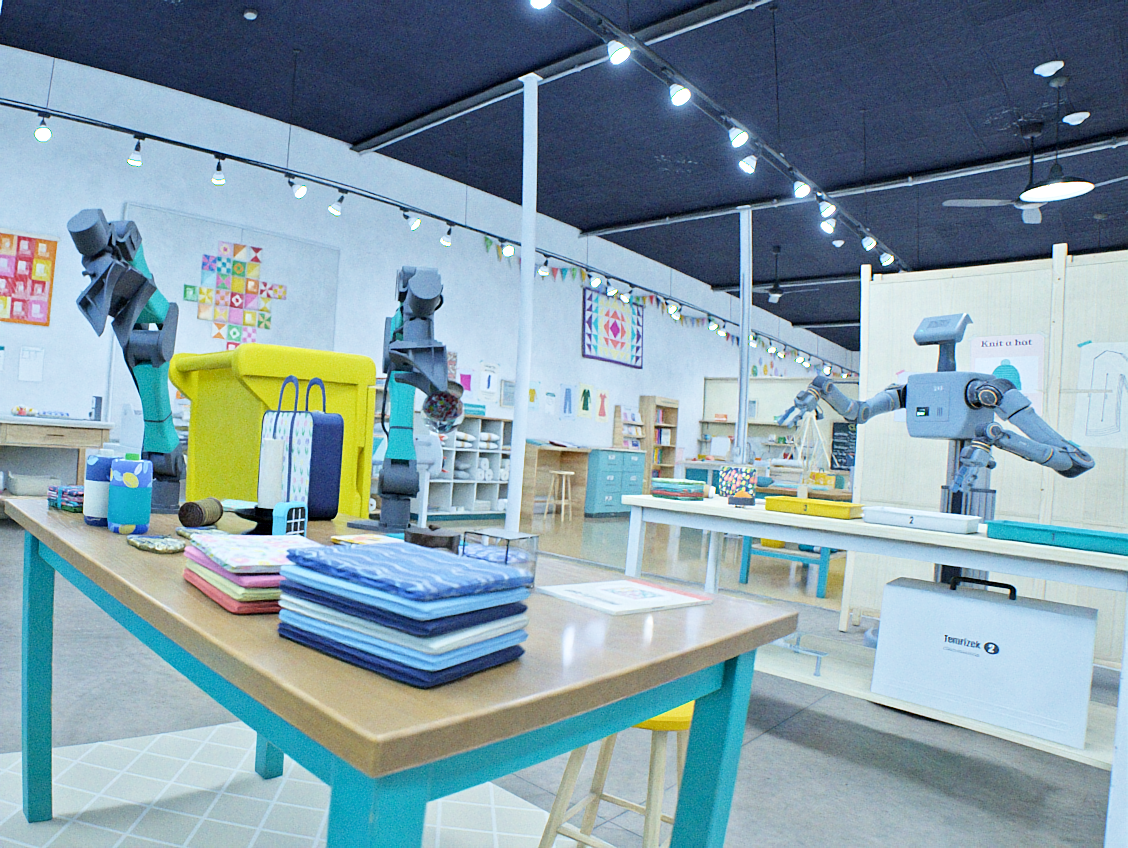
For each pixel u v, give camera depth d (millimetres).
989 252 8455
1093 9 3870
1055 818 1661
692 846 897
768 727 2294
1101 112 4953
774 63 4984
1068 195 4659
